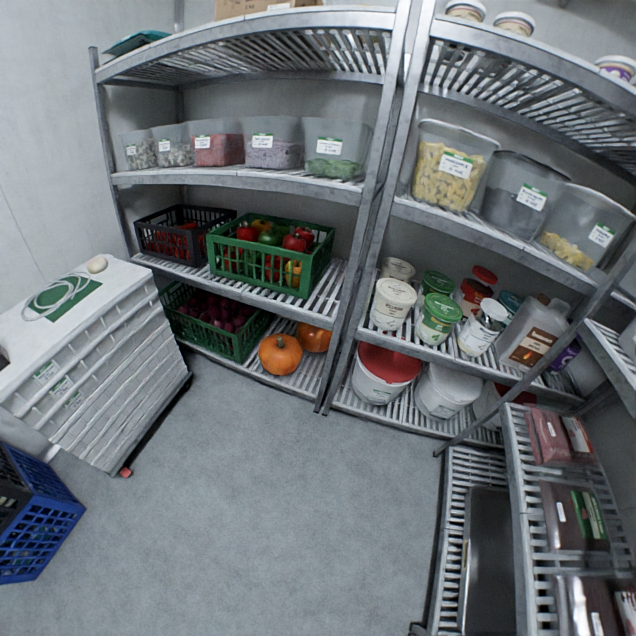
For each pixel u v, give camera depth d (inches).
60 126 16.93
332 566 23.67
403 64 15.42
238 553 23.62
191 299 52.43
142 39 14.20
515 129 21.38
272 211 43.20
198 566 20.98
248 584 20.45
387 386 35.81
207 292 58.37
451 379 35.67
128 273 26.18
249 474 33.49
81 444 19.62
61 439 16.90
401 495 32.73
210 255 31.53
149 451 32.41
